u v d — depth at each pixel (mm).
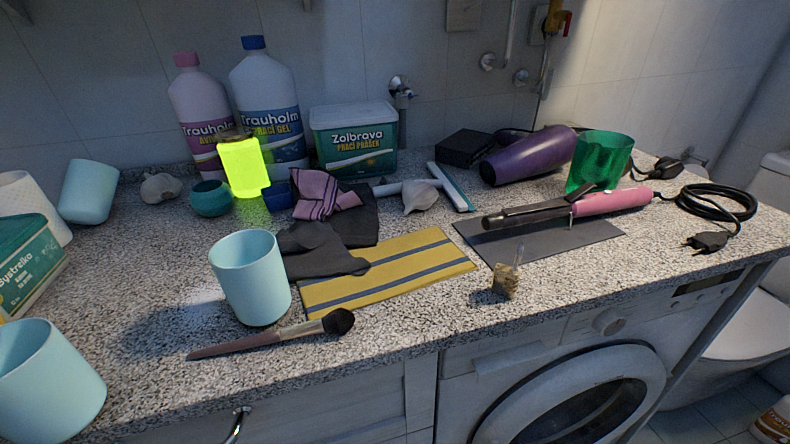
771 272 1027
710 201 544
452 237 536
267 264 353
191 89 596
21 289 427
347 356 365
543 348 515
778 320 909
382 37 730
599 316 531
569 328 535
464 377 537
